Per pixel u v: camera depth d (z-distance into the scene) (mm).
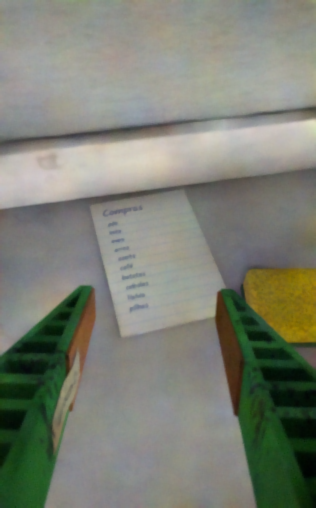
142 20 328
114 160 405
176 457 294
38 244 403
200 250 396
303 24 356
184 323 354
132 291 368
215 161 432
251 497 280
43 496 81
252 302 335
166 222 416
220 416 311
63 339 103
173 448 297
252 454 87
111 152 396
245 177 460
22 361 95
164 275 378
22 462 68
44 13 310
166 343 345
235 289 377
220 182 458
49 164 393
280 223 424
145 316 353
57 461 291
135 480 285
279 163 453
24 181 404
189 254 393
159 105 393
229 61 370
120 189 438
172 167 427
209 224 422
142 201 432
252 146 425
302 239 412
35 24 315
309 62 387
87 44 334
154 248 396
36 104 368
